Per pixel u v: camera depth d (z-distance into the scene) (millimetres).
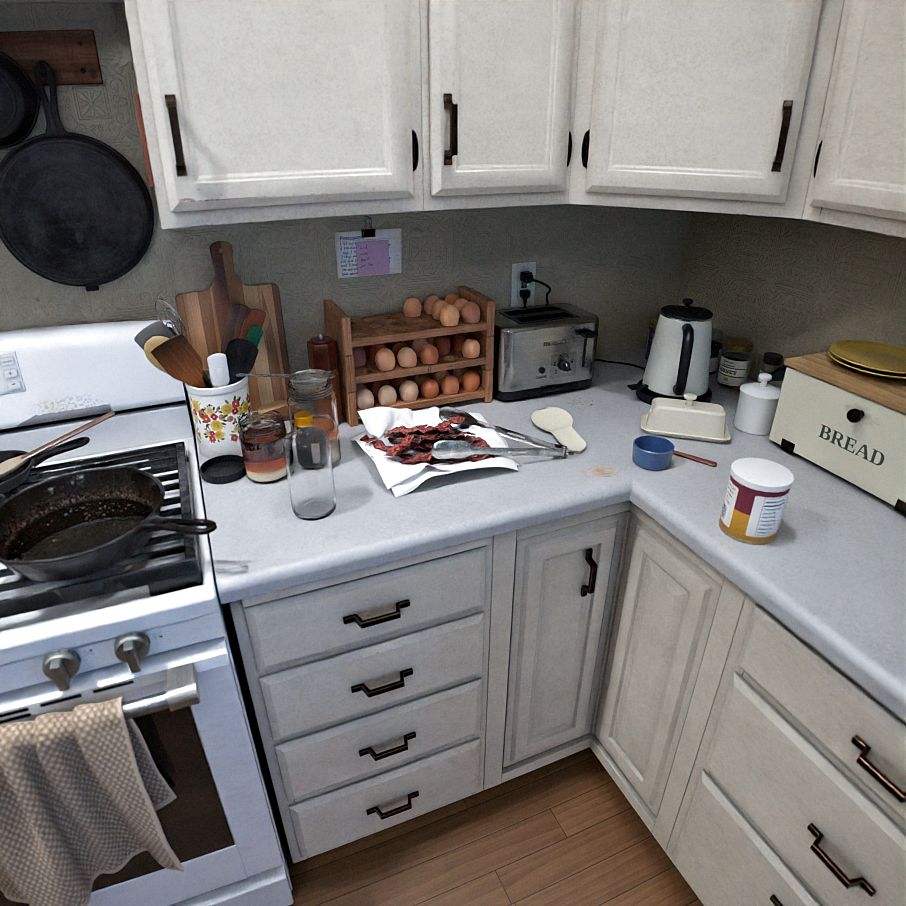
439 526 1057
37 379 1188
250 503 1120
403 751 1280
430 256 1497
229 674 957
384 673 1158
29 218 1109
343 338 1303
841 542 1007
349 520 1073
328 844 1322
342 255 1409
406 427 1341
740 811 1091
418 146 1082
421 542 1037
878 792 802
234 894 1188
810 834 925
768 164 1067
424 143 1084
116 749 840
